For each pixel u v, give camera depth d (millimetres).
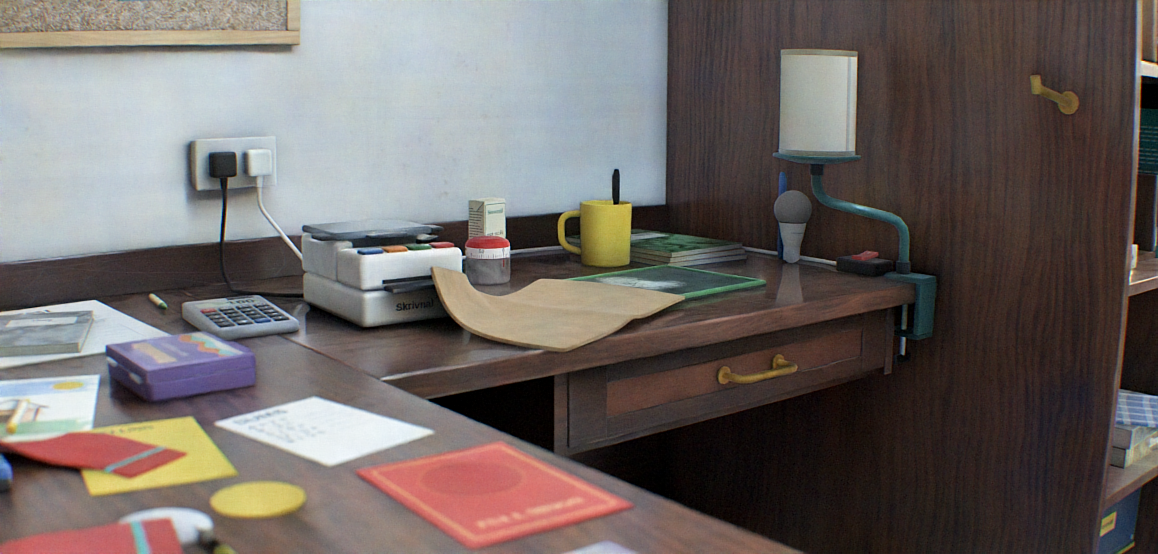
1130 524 1699
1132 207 1351
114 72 1365
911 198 1617
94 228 1377
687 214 1993
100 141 1367
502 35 1757
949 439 1604
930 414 1627
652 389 1273
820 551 1822
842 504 1777
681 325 1258
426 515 673
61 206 1344
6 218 1297
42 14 1279
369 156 1634
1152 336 1739
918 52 1577
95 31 1325
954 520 1607
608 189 1945
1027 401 1494
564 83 1851
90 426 828
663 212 2014
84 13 1315
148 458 748
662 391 1284
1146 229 1614
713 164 1929
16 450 723
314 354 1096
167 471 734
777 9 1777
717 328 1295
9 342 1054
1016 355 1503
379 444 811
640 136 1977
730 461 1970
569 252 1820
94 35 1325
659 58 1981
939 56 1550
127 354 953
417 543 635
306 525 656
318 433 834
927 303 1561
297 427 847
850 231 1713
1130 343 1773
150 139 1412
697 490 2044
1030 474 1498
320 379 1000
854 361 1515
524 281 1538
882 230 1665
